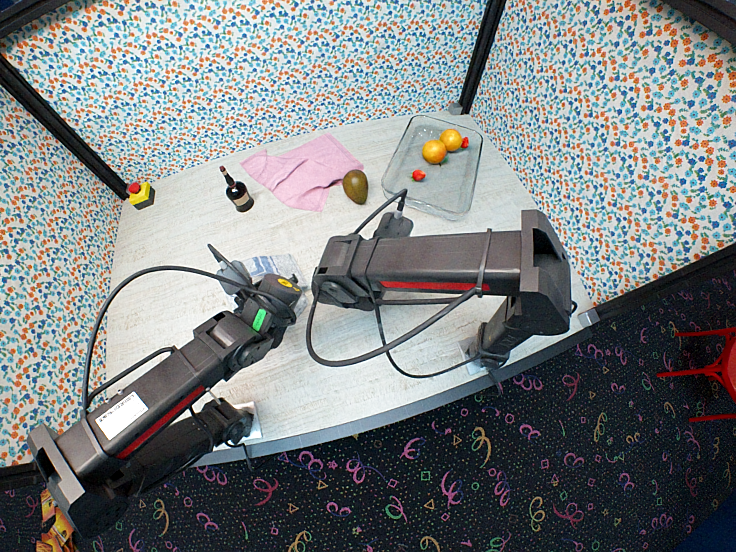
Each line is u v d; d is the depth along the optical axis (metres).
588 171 0.538
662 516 0.937
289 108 0.781
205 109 0.685
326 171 0.786
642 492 1.012
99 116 0.561
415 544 1.034
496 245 0.230
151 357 0.266
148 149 0.722
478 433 1.240
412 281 0.282
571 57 0.457
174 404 0.243
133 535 1.010
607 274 0.562
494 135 0.840
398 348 0.606
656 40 0.285
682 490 0.974
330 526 1.082
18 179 0.409
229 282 0.336
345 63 0.688
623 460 1.100
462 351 0.589
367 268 0.305
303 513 1.108
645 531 0.921
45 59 0.382
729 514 0.803
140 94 0.565
